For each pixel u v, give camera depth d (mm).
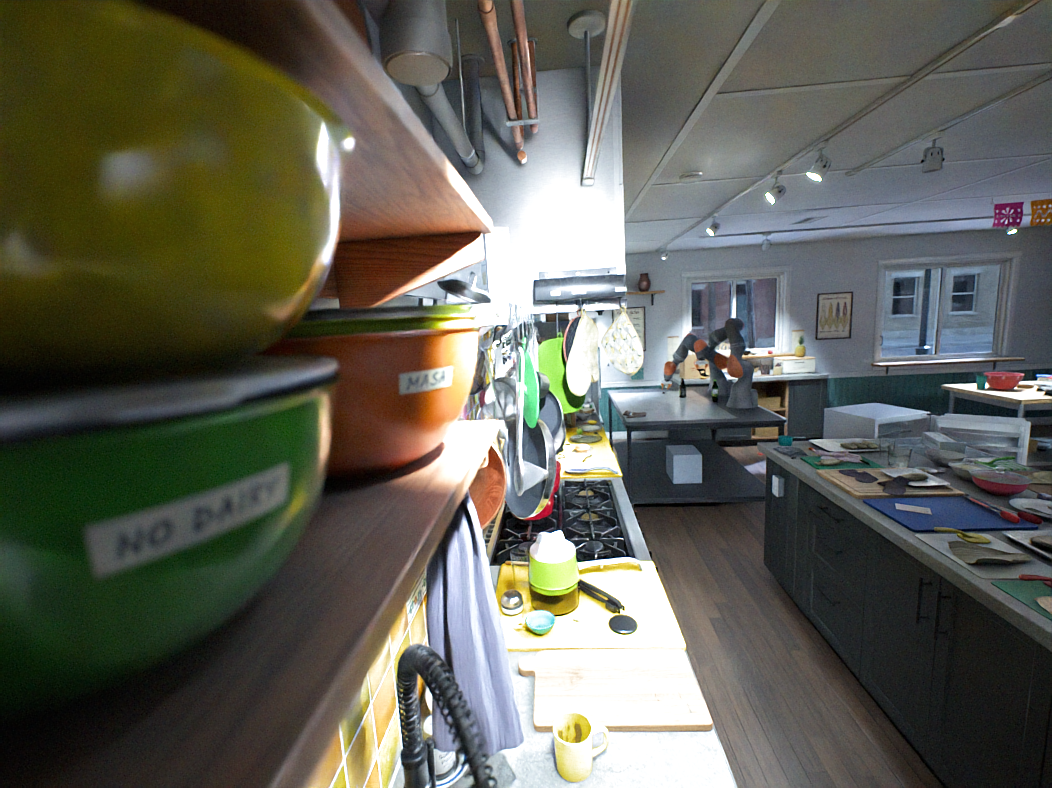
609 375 6658
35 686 163
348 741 780
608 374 6657
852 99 1828
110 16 148
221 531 187
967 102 1920
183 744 181
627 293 6206
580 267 1566
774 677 2314
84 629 161
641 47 1383
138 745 182
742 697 2207
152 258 176
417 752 645
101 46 149
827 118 2005
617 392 5549
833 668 2350
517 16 808
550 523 2103
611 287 1457
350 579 292
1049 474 2224
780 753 1923
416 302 1287
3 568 141
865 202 3828
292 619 255
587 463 2858
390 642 980
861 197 3628
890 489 2141
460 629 789
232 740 182
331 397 258
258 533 206
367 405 404
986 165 2904
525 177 1533
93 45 147
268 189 201
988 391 4587
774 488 2845
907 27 1357
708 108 1836
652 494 4105
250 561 207
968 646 1549
